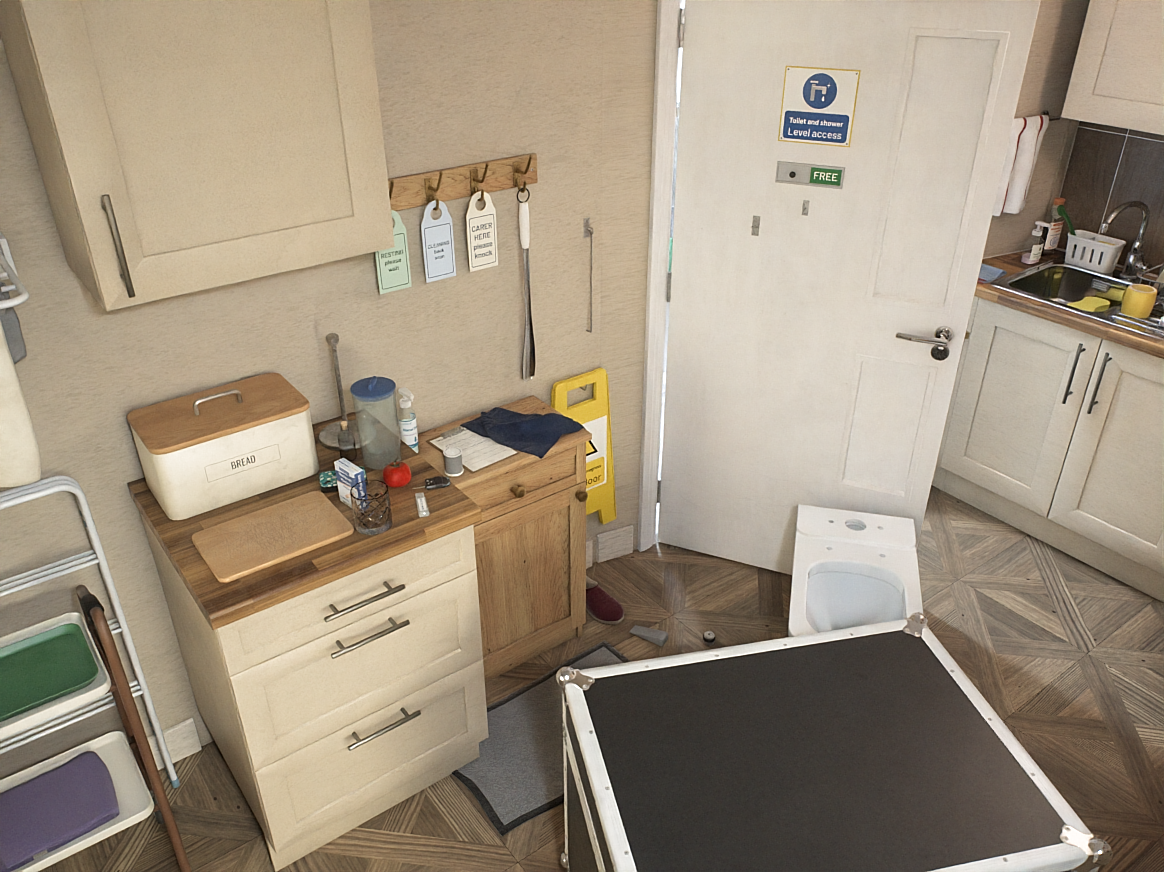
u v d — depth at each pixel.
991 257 3.589
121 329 2.095
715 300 2.970
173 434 2.066
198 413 2.141
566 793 2.063
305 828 2.265
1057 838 1.581
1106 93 3.064
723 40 2.593
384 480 2.210
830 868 1.534
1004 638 3.082
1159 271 3.396
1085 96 3.112
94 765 2.213
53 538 2.197
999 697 2.858
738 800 1.649
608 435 3.133
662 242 2.905
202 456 2.076
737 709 1.831
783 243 2.795
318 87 1.826
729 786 1.675
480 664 2.403
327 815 2.292
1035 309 3.186
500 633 2.829
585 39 2.507
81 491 2.089
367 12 1.816
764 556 3.363
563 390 2.929
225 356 2.267
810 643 1.988
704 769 1.707
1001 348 3.363
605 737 1.772
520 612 2.845
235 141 1.774
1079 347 3.082
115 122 1.640
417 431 2.707
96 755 2.252
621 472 3.294
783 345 2.950
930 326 2.736
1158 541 3.121
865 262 2.725
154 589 2.408
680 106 2.726
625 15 2.536
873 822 1.609
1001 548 3.501
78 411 2.112
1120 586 3.309
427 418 2.709
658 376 3.153
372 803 2.471
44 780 2.190
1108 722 2.771
